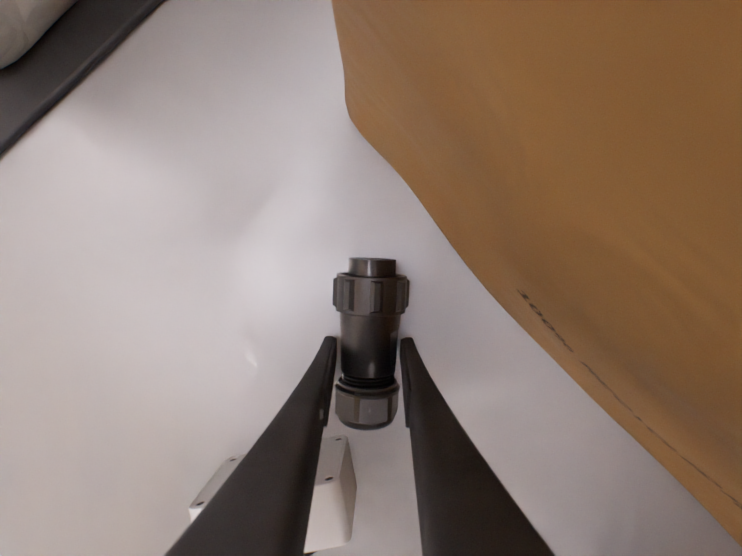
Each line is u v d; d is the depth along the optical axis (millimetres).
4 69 176
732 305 53
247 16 179
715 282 52
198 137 181
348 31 105
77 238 182
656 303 65
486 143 75
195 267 183
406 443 186
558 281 93
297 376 184
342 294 160
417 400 134
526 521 92
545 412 185
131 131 181
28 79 176
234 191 182
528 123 60
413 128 123
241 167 181
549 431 186
